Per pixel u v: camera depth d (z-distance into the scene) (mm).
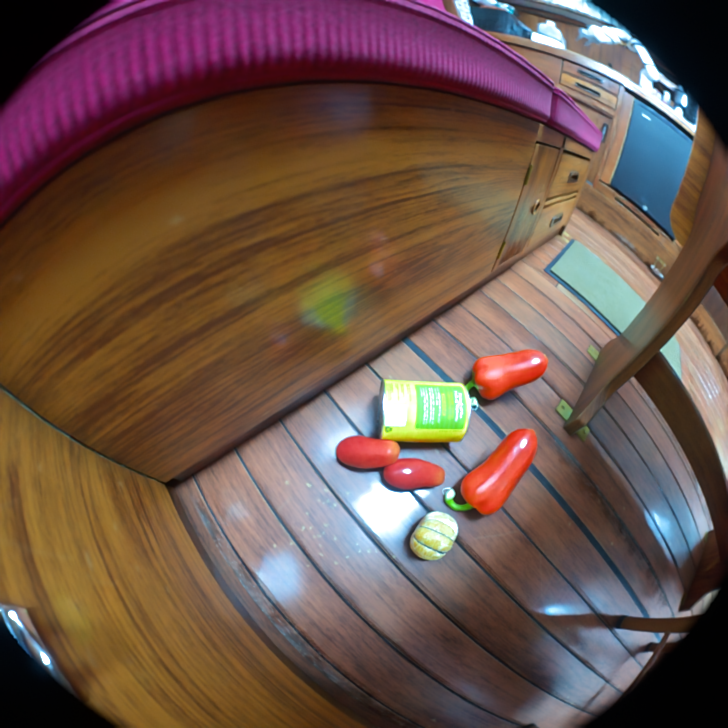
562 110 196
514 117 192
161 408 197
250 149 112
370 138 147
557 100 180
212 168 108
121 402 162
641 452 315
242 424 296
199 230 129
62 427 126
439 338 455
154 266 124
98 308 111
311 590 252
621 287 585
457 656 187
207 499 308
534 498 305
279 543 284
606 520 263
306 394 375
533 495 307
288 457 346
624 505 268
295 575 262
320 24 57
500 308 500
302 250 189
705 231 89
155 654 64
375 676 178
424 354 439
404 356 434
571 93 532
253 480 328
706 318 482
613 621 142
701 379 400
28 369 86
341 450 323
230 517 297
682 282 152
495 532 285
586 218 913
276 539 287
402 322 375
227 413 264
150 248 115
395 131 151
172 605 122
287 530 295
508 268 578
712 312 432
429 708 132
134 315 133
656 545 197
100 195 75
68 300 93
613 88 307
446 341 452
